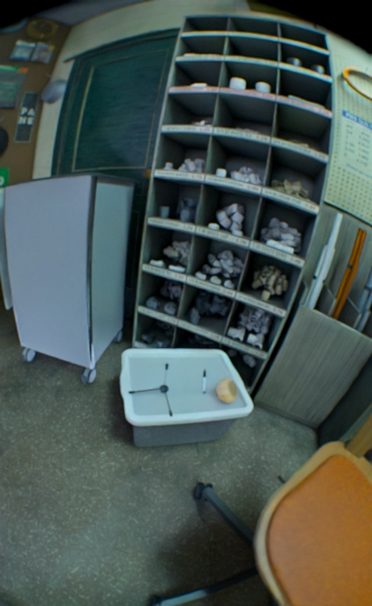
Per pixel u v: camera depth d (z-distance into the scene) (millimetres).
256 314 1018
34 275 802
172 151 756
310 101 402
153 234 949
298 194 668
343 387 806
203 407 772
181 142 738
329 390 848
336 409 876
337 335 732
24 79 529
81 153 1062
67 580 375
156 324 1338
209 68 396
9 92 530
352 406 737
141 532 564
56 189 591
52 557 427
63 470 694
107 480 700
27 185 589
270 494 698
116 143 958
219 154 701
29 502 559
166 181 838
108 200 707
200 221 817
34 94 718
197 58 338
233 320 1148
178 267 966
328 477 319
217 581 388
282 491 312
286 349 869
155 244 1004
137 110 792
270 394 1006
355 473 318
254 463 814
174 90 479
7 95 541
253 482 743
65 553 452
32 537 462
